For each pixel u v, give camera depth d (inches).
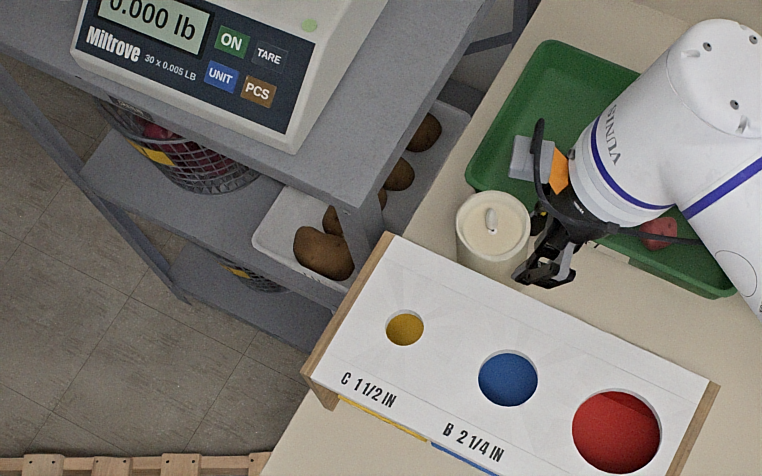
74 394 76.93
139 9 38.18
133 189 58.21
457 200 41.56
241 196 57.69
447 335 33.85
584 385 33.02
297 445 38.36
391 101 39.69
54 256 81.04
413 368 33.52
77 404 76.65
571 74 42.78
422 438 37.31
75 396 76.87
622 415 37.77
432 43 40.52
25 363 78.01
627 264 40.20
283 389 76.21
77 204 82.55
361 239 41.29
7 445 75.82
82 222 81.96
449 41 40.51
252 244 56.61
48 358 78.05
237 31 37.25
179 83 38.26
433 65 40.16
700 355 38.76
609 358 33.29
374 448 38.17
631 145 27.16
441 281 34.54
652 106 25.97
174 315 78.74
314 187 38.63
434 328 33.96
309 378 33.85
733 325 39.10
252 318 73.31
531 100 42.67
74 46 39.25
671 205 29.27
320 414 38.73
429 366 33.51
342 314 34.31
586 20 44.25
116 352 77.93
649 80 26.19
